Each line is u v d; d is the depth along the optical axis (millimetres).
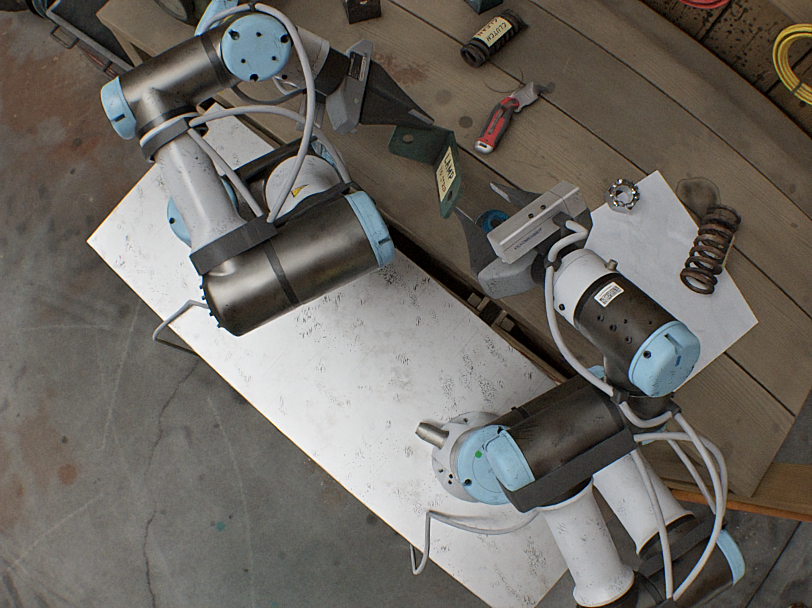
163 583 1658
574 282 531
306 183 665
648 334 472
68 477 1695
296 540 1690
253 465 1718
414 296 929
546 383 914
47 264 1790
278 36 514
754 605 1678
